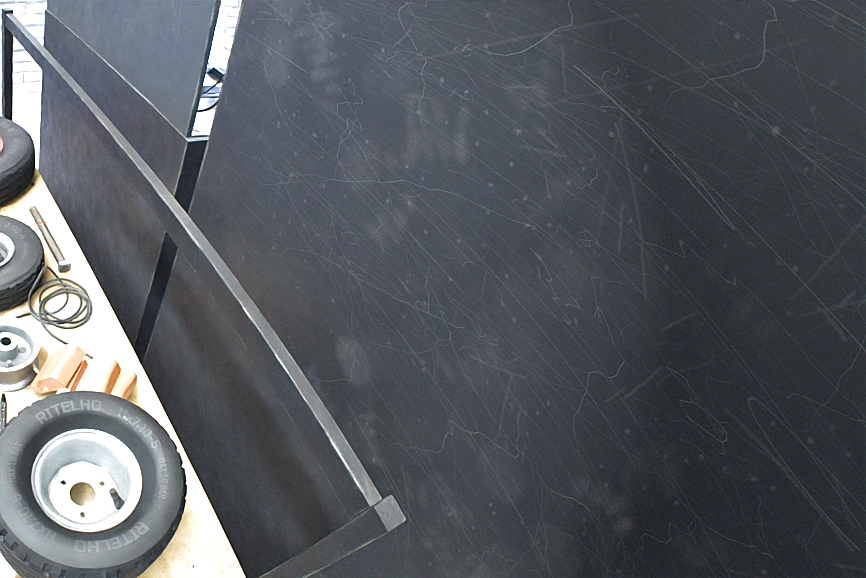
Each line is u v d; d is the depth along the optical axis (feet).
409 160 1.332
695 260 0.518
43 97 4.877
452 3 1.000
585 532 0.820
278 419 2.306
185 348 3.143
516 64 0.879
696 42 0.397
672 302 0.587
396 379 1.554
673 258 0.574
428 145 1.246
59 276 3.628
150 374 3.762
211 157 2.433
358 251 1.642
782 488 0.295
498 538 1.130
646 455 0.657
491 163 1.047
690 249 0.527
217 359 2.786
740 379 0.417
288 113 1.825
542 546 0.962
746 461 0.387
